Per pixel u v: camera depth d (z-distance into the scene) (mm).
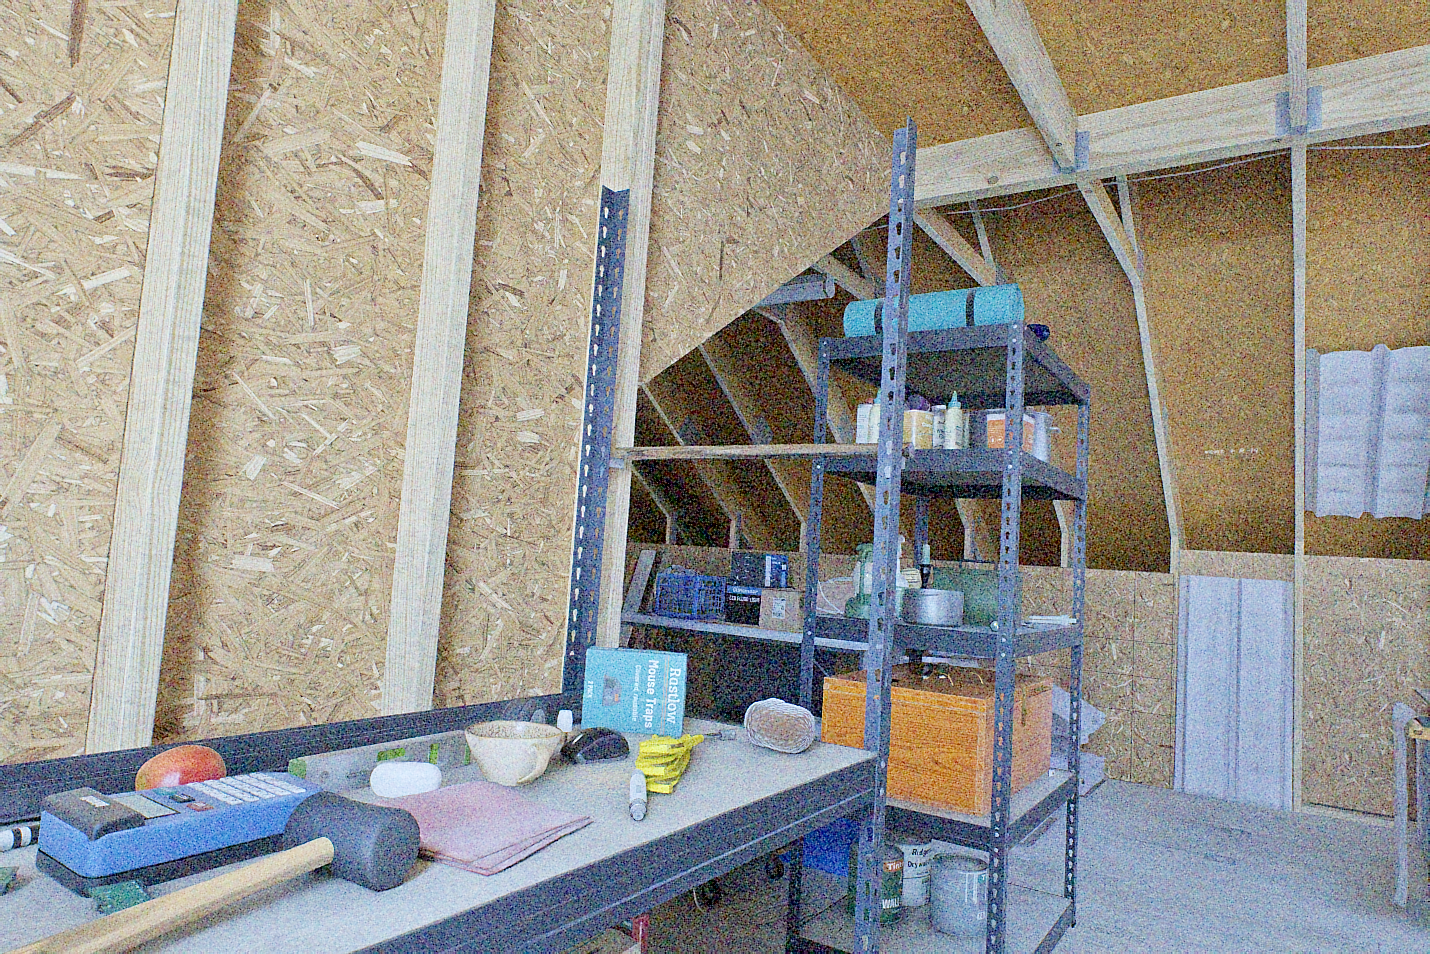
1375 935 3073
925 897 2879
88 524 1062
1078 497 3015
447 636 1509
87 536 1062
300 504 1287
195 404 1164
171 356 1066
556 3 1720
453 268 1419
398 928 617
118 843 643
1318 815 4692
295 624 1281
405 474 1426
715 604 6483
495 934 677
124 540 1063
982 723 2426
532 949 708
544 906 719
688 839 887
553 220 1716
